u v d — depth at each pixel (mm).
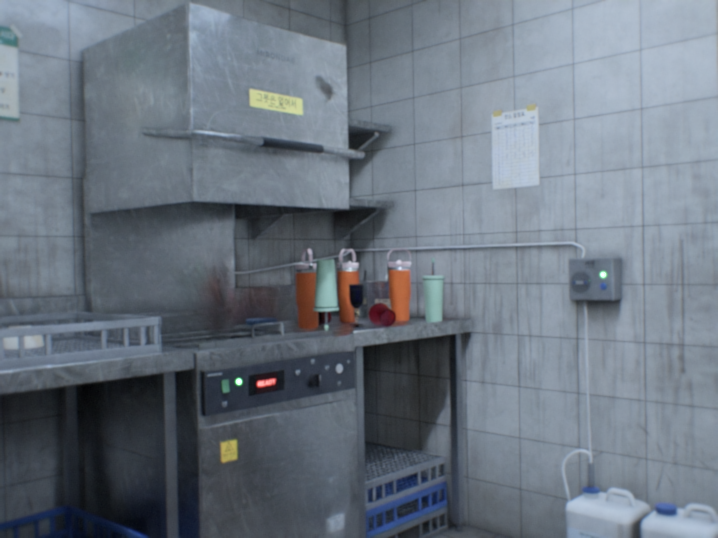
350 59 3555
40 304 2502
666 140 2554
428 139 3249
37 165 2519
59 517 2567
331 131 2520
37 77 2521
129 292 2676
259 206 2892
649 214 2599
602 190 2714
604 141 2705
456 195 3154
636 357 2642
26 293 2491
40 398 2523
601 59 2706
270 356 2317
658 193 2577
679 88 2521
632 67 2629
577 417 2801
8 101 2449
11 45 2459
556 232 2843
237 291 3081
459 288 3154
